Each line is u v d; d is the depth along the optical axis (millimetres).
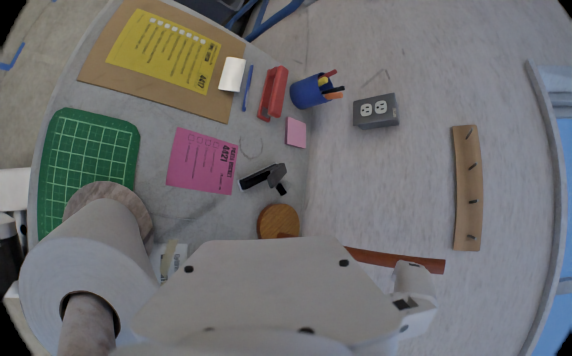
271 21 424
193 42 319
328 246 96
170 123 303
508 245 214
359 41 550
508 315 162
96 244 65
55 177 147
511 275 190
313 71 671
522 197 209
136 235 145
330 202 528
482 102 289
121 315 66
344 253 86
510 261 201
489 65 269
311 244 101
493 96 268
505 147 248
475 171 282
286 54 817
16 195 204
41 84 375
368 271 414
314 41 703
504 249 218
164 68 282
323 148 579
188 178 330
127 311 70
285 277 68
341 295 54
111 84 212
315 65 670
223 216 381
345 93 558
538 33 136
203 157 353
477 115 298
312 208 565
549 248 137
